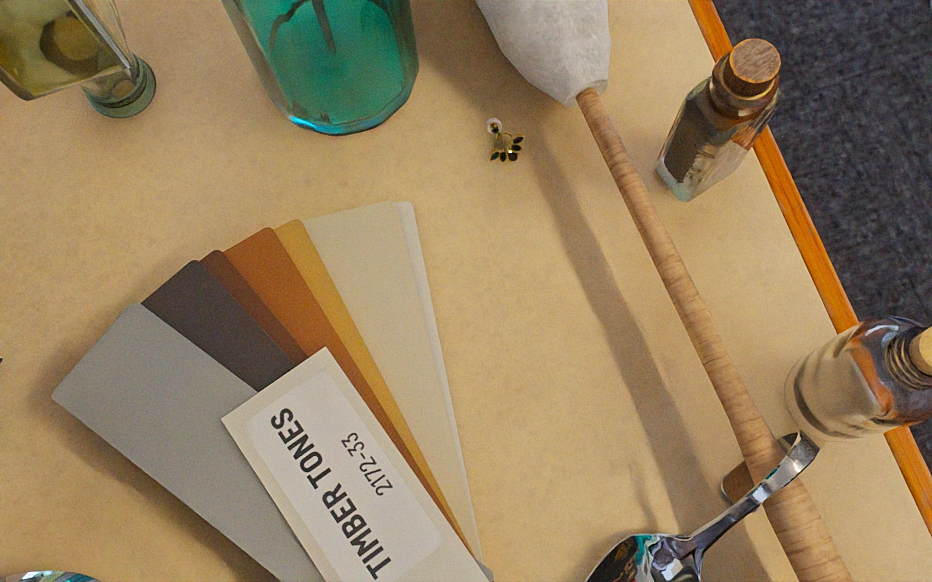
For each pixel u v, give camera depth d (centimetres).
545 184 41.4
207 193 41.5
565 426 38.4
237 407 36.5
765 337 39.4
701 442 38.2
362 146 42.0
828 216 125.4
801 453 34.0
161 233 41.0
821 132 128.8
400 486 35.5
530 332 39.5
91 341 39.7
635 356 39.2
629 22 43.6
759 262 40.3
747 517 37.3
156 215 41.2
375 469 35.7
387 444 36.0
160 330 37.5
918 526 37.2
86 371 37.1
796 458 33.8
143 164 41.9
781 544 34.3
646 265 40.3
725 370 35.6
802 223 40.8
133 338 37.4
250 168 41.8
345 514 35.3
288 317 38.5
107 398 36.8
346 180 41.6
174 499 37.8
